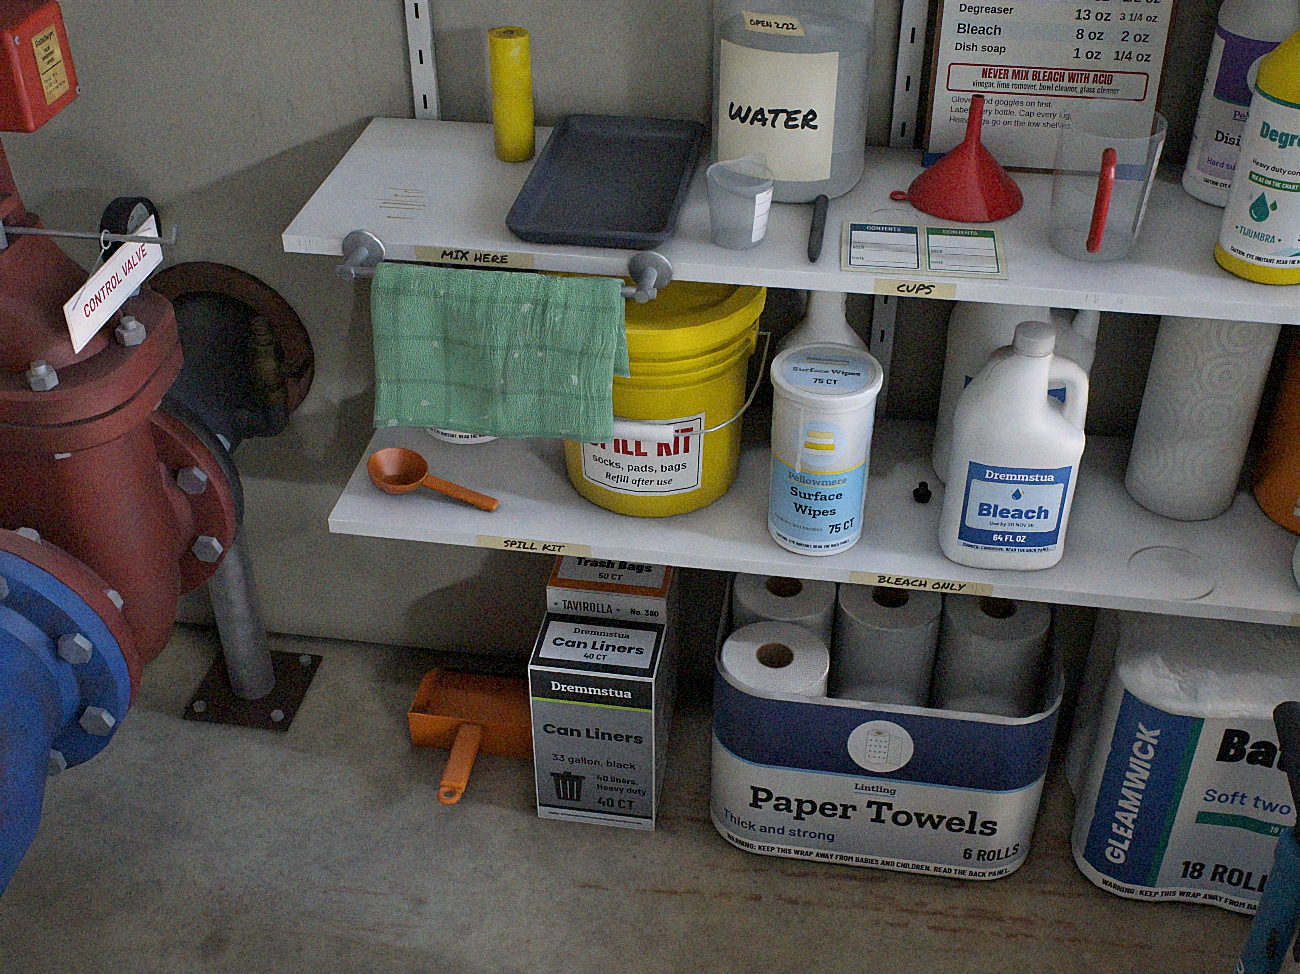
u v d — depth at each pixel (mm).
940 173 1463
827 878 1837
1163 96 1533
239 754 2010
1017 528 1522
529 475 1701
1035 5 1471
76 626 1366
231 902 1812
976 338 1551
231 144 1736
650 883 1832
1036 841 1882
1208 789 1683
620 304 1390
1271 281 1340
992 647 1781
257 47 1661
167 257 1841
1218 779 1675
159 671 2142
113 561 1459
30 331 1309
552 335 1383
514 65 1506
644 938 1767
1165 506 1622
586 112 1644
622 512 1635
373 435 1769
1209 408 1539
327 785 1964
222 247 1820
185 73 1693
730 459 1643
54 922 1789
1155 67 1477
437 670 2105
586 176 1530
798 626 1796
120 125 1745
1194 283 1348
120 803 1941
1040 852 1868
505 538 1611
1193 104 1533
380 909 1802
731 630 1913
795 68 1399
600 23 1583
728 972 1728
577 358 1394
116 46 1687
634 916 1792
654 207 1471
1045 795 1944
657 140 1602
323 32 1638
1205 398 1534
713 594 2015
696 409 1554
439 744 2012
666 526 1623
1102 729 1740
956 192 1449
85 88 1724
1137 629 1714
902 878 1836
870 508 1647
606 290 1352
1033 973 1725
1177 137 1555
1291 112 1256
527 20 1594
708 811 1925
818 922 1784
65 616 1361
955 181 1452
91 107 1737
